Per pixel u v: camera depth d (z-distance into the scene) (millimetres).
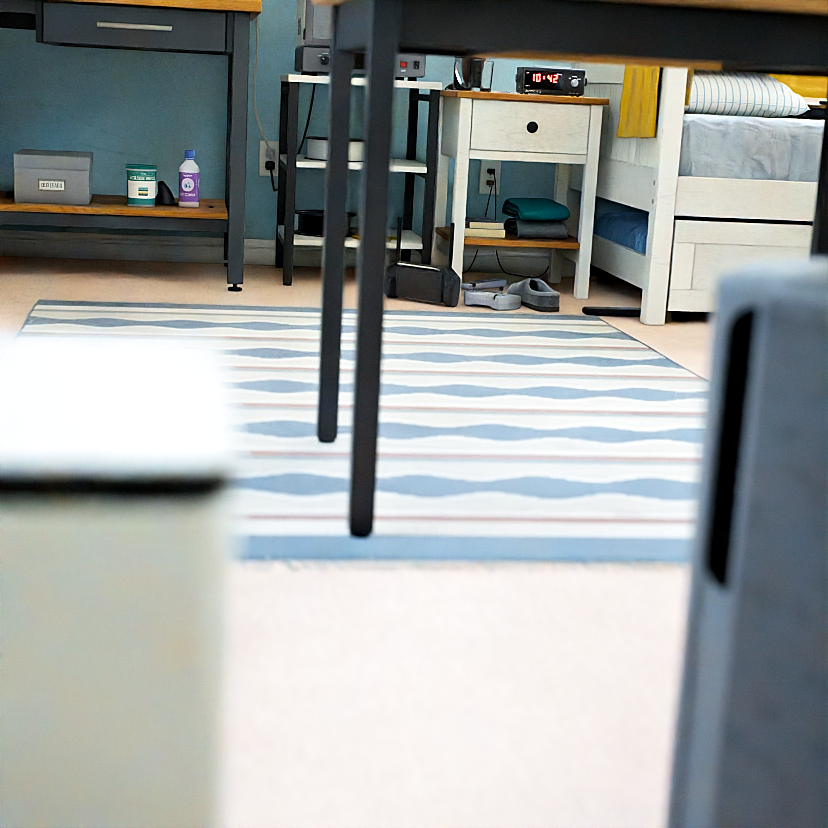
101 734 543
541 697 1485
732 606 1065
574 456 2460
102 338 756
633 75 4061
